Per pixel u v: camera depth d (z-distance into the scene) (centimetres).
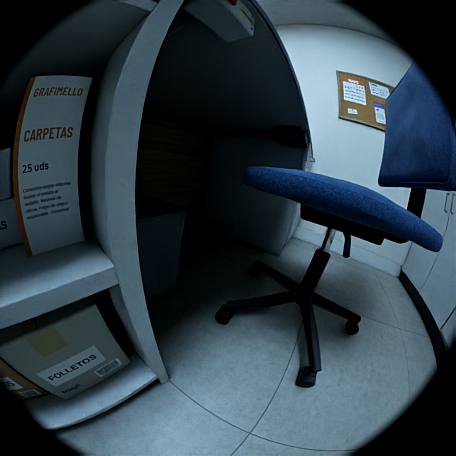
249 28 8.1
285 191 21.1
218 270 71.1
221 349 34.6
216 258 81.2
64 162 8.1
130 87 6.0
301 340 36.9
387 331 29.6
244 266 77.1
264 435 11.0
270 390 22.7
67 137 7.4
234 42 14.6
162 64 22.3
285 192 21.2
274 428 12.4
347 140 82.0
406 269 57.3
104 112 6.9
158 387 21.5
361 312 44.5
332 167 96.9
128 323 13.9
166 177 83.5
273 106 40.9
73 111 6.7
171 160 81.8
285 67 19.2
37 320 7.4
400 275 67.3
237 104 45.2
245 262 80.9
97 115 8.2
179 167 88.4
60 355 8.4
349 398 13.1
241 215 101.8
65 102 5.6
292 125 53.0
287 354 32.7
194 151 93.0
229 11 5.1
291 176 20.0
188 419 15.2
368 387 12.9
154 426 11.8
